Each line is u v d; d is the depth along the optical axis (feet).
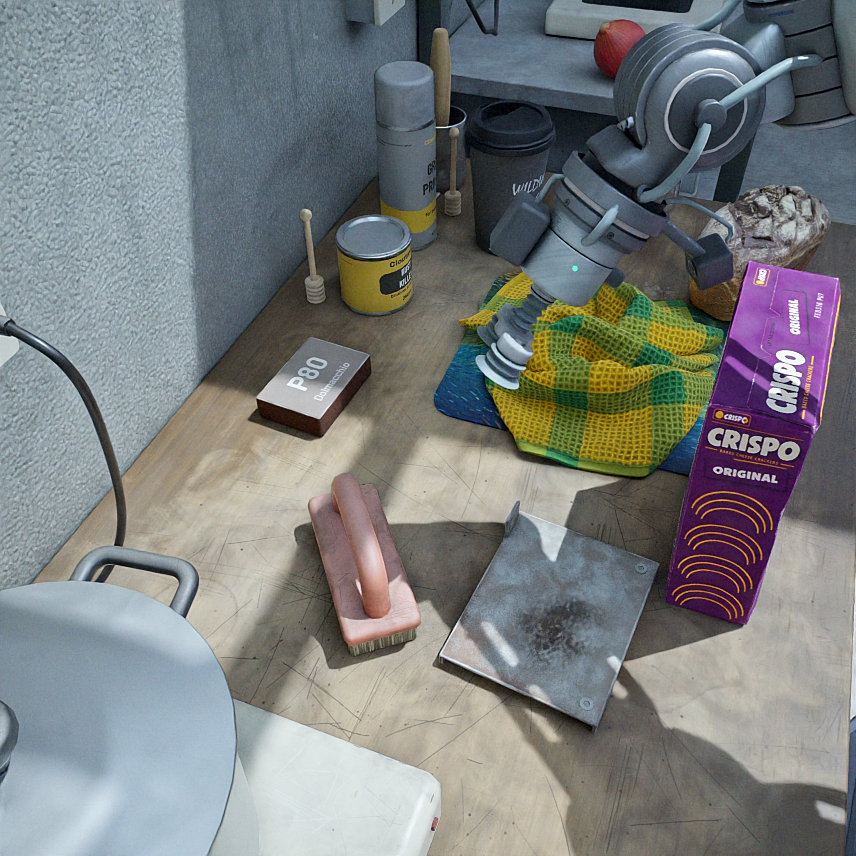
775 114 1.500
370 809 1.605
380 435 2.587
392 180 3.086
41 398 2.105
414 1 3.657
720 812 1.789
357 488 2.090
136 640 1.333
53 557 2.281
